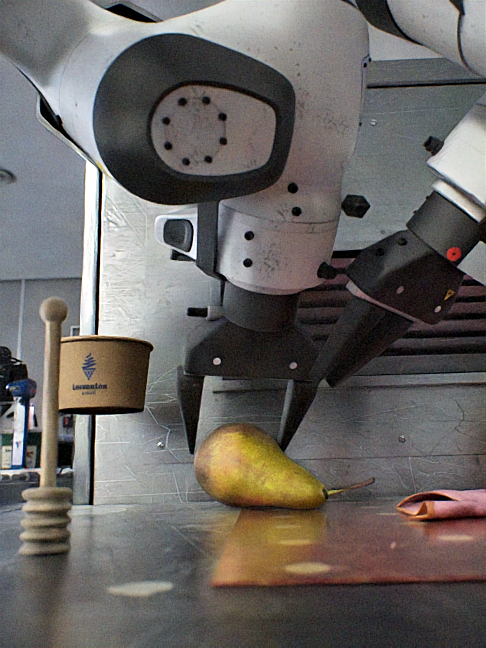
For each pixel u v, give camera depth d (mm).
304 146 349
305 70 331
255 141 321
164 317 704
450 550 211
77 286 5164
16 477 760
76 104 334
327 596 148
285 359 447
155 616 133
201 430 671
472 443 660
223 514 432
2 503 654
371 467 659
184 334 699
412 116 760
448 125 755
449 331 681
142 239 731
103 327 706
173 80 290
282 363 448
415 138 752
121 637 116
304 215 370
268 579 166
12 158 3209
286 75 329
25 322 5098
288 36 323
